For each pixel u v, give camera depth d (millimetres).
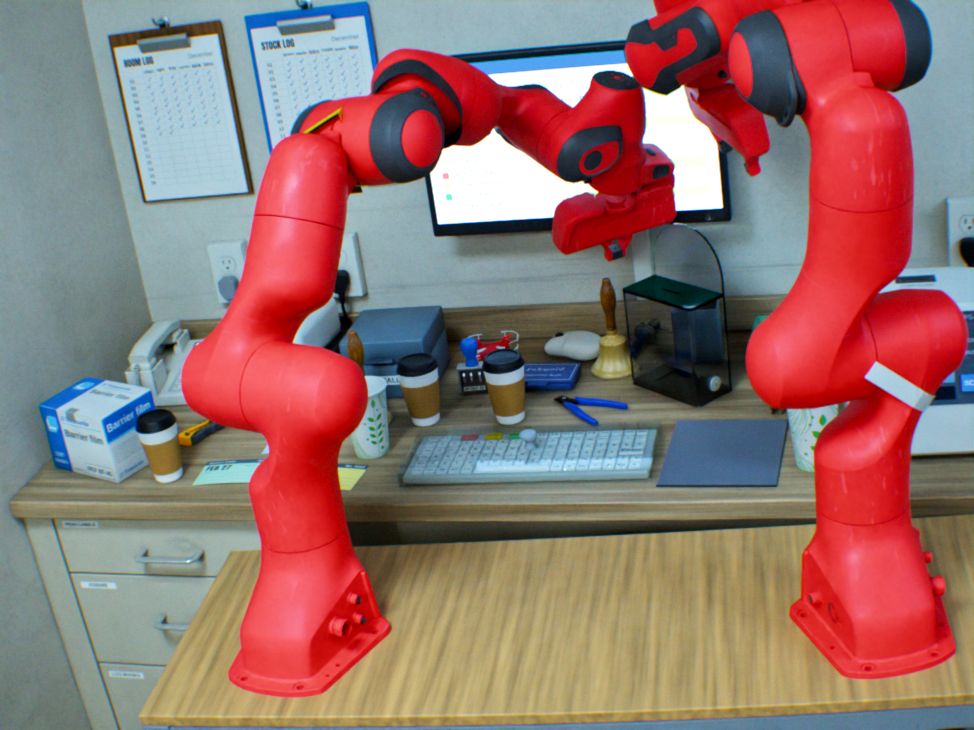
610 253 2232
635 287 2260
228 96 2498
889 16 1427
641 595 1791
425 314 2450
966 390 1908
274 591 1728
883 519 1596
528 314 2540
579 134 1998
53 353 2400
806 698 1553
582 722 1597
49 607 2355
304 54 2433
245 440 2336
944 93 2230
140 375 2490
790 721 1560
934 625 1581
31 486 2285
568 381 2331
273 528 1716
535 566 1890
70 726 2395
